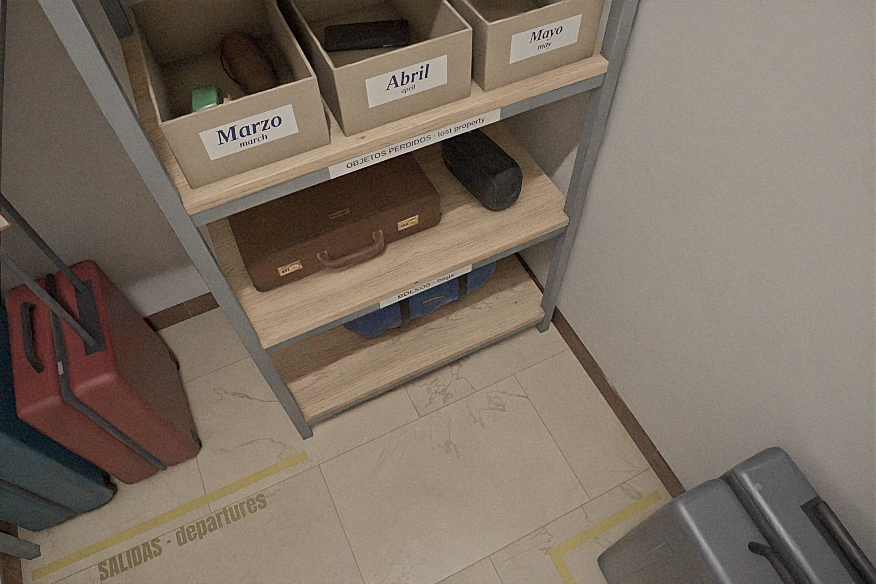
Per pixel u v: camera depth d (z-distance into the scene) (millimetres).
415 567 1400
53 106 1138
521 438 1576
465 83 901
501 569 1393
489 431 1589
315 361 1585
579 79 975
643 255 1205
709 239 1001
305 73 824
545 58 935
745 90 810
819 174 752
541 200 1347
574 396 1640
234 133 785
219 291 976
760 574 834
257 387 1676
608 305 1424
